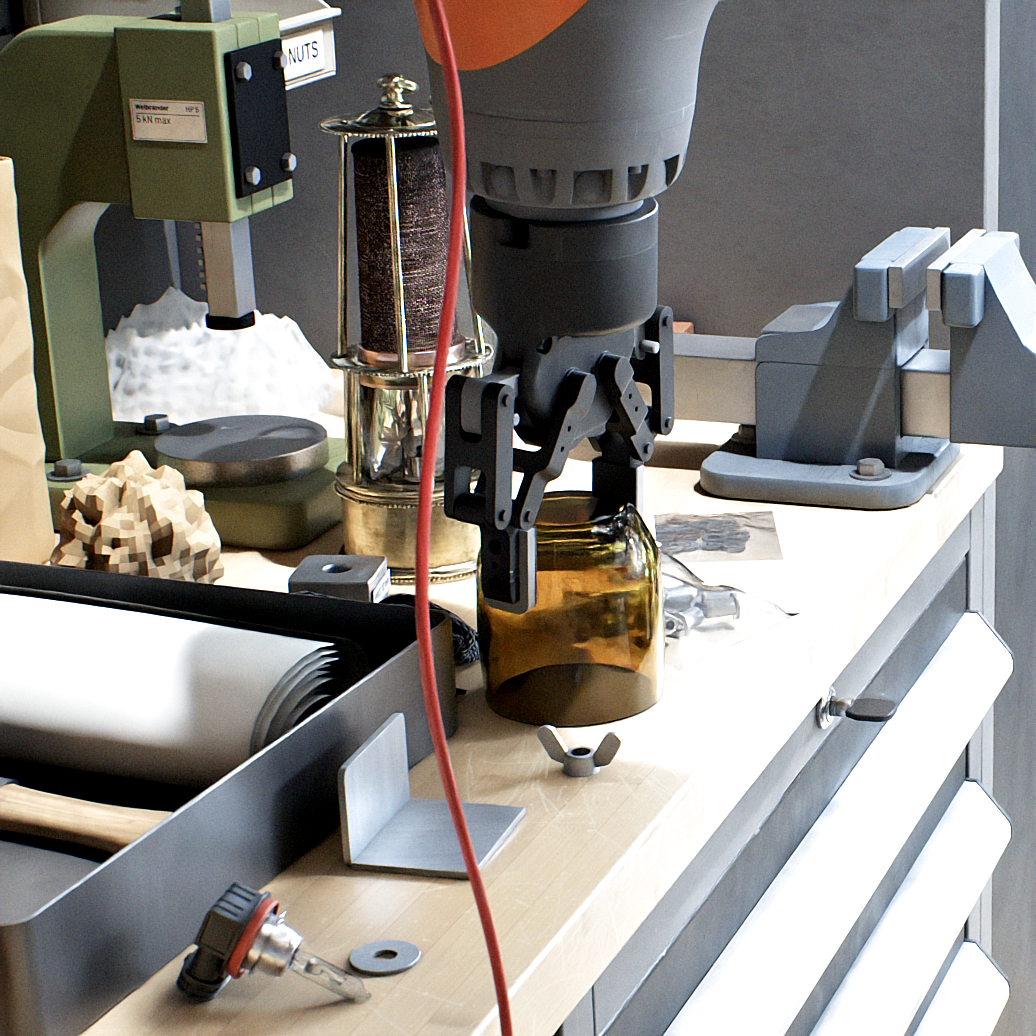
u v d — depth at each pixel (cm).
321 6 153.3
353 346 129.7
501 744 109.1
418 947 92.1
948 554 150.6
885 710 126.5
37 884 96.1
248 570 129.8
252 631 106.7
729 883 115.9
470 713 112.3
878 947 139.6
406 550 127.5
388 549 127.6
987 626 156.3
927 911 145.9
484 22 98.3
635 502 114.8
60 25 130.5
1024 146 161.4
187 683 102.2
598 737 109.8
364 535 128.0
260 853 95.8
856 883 127.0
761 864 120.4
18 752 104.3
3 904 94.6
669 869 103.7
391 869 97.6
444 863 97.7
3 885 96.1
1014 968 180.0
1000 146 155.1
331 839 100.4
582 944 95.0
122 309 160.8
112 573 113.7
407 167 123.3
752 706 113.1
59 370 136.8
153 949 89.7
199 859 91.9
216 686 101.9
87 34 129.5
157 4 144.7
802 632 121.5
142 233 162.3
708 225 157.0
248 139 130.0
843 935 124.0
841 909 124.5
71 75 130.3
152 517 119.4
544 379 105.7
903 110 151.7
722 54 153.4
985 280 136.1
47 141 131.9
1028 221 164.3
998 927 173.6
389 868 97.6
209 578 123.3
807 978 118.9
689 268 158.2
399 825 100.9
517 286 104.2
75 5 146.0
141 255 162.4
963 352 137.6
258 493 132.9
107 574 113.7
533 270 103.7
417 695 106.2
